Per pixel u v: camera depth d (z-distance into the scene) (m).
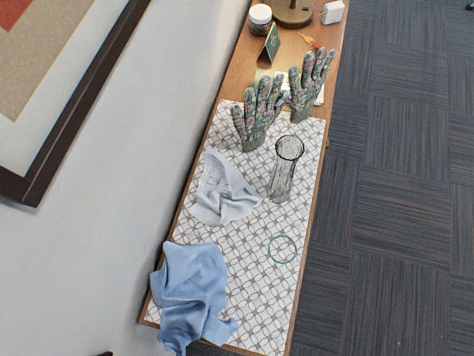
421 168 1.643
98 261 0.464
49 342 0.385
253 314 0.642
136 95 0.466
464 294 1.386
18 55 0.242
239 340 0.622
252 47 0.946
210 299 0.629
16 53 0.240
